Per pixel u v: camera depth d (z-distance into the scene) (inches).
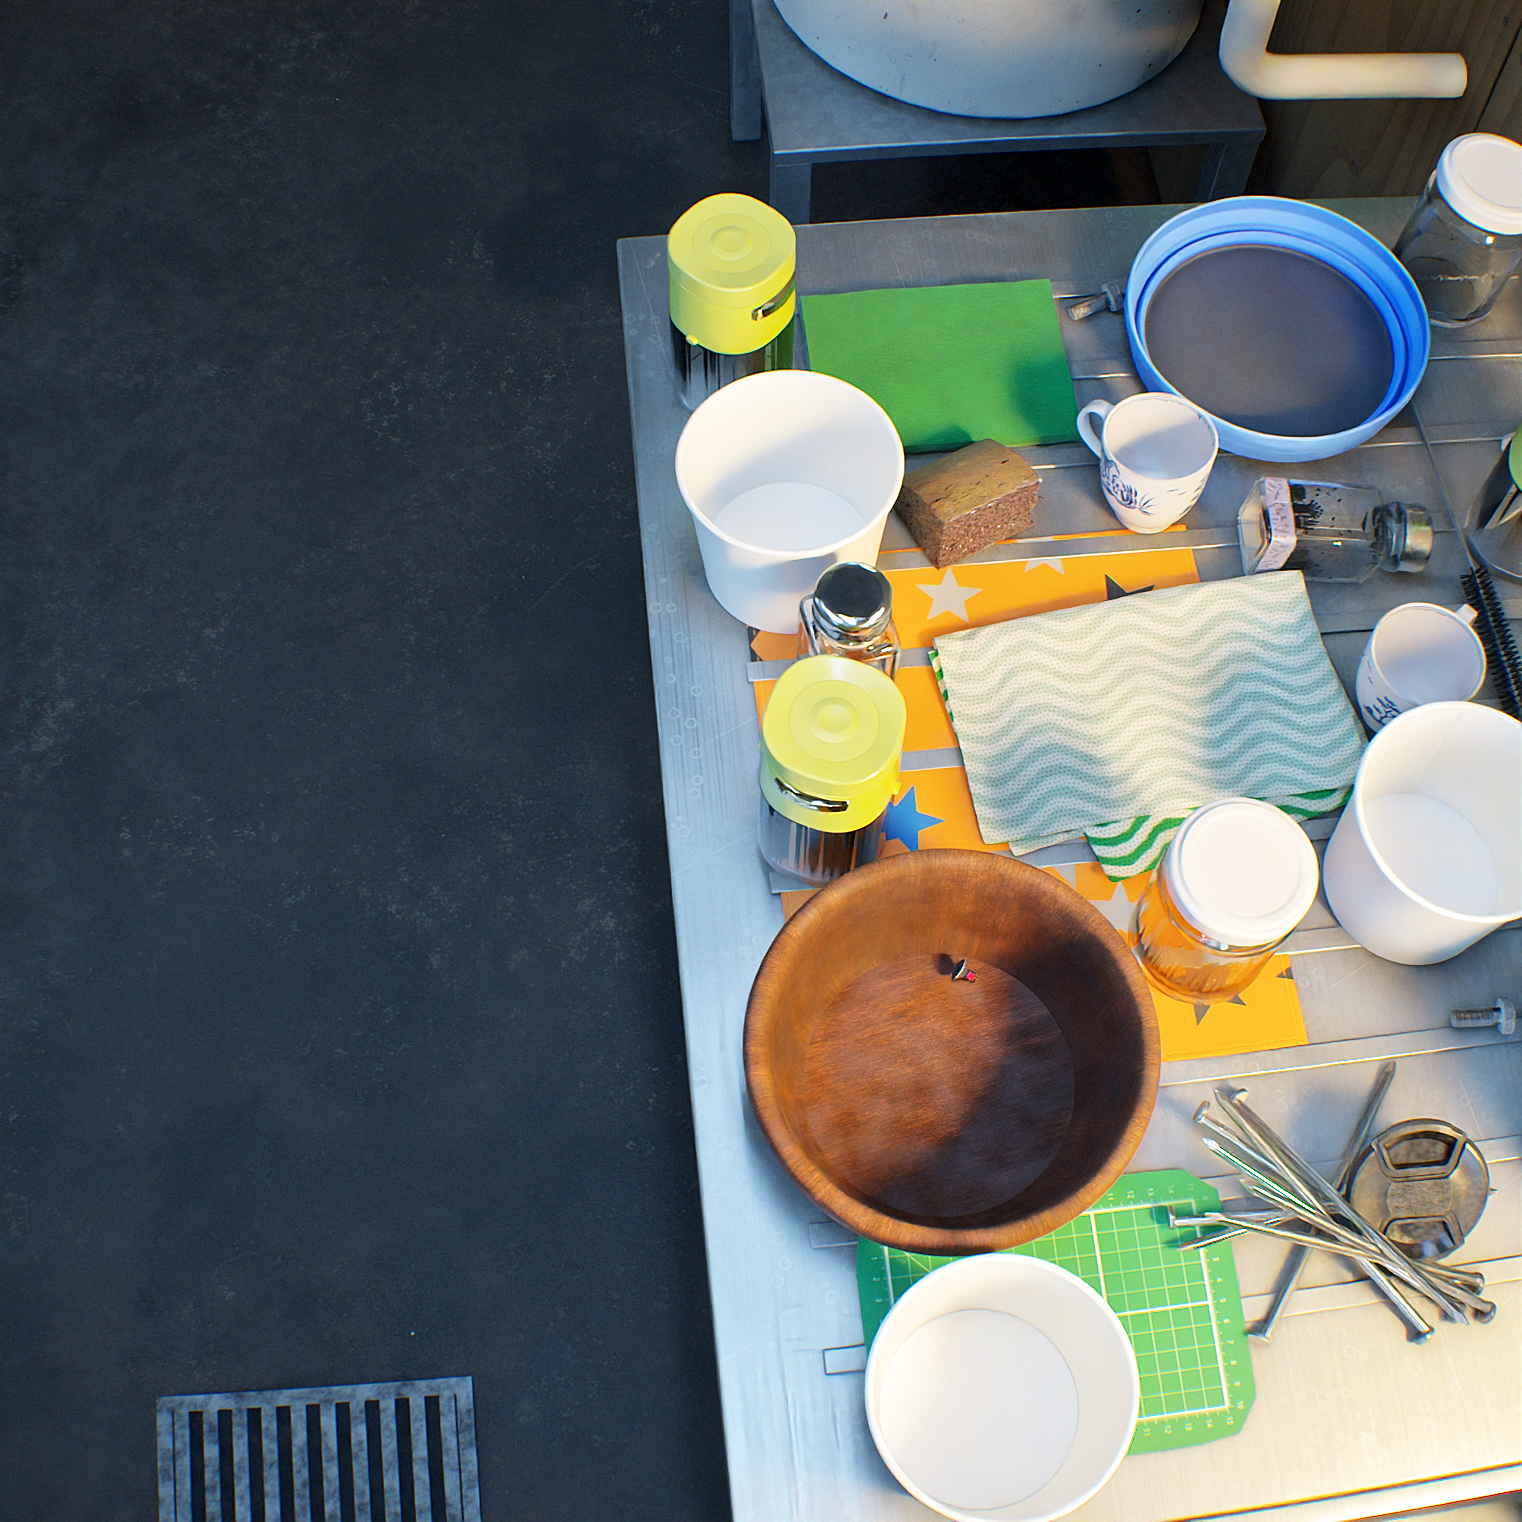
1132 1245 34.98
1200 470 39.07
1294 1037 36.72
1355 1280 34.80
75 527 82.43
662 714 39.58
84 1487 65.49
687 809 38.70
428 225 89.69
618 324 87.25
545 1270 69.32
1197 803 38.45
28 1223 69.55
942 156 91.88
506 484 83.51
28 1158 70.61
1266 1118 36.13
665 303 44.04
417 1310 68.60
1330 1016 37.00
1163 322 43.75
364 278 88.31
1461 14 54.87
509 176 91.02
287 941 74.53
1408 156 60.51
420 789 77.35
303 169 91.21
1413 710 35.47
